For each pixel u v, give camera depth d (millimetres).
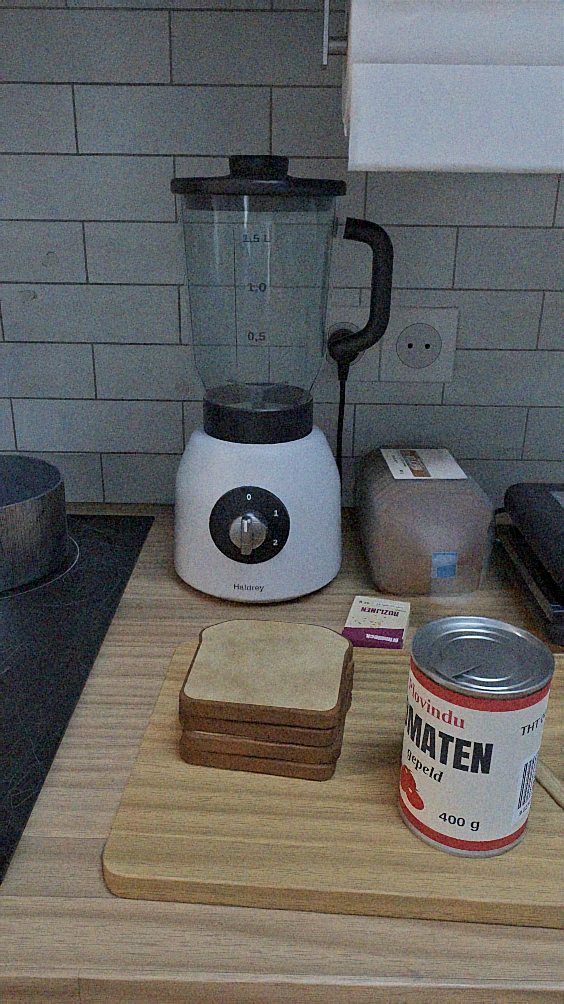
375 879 421
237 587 713
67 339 885
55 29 771
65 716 566
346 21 557
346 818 461
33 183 824
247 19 765
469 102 524
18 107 798
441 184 818
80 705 588
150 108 796
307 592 730
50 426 924
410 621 708
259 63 779
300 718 474
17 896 429
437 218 830
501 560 785
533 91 521
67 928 411
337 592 757
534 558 754
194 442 720
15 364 897
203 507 703
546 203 823
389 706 562
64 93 792
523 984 385
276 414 688
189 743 493
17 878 440
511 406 905
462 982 386
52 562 768
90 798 499
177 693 573
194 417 917
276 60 778
